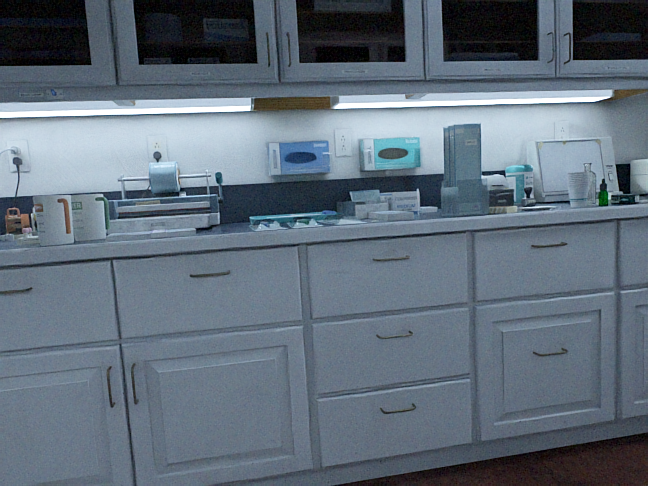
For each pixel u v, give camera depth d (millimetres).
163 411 1383
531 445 1718
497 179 1932
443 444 1556
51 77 1526
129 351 1350
